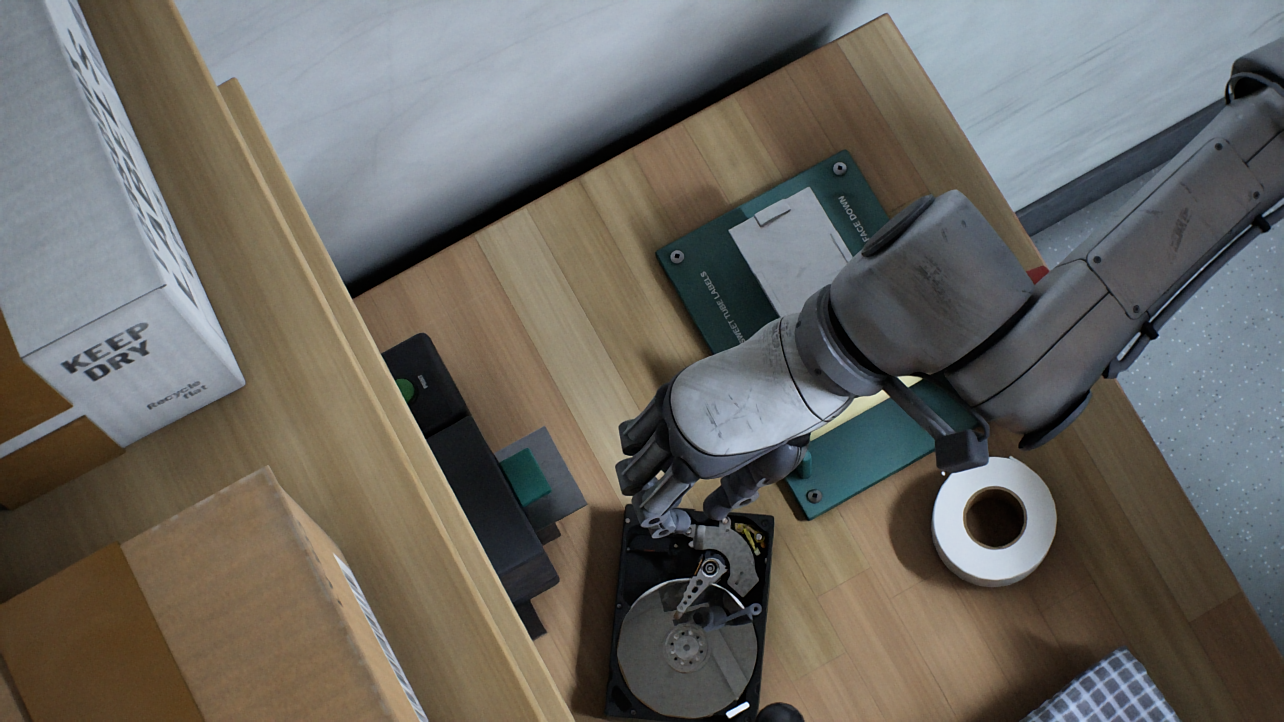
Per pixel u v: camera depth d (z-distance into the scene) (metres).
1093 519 1.598
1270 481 2.502
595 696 1.591
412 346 1.546
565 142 1.709
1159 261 1.275
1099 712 1.497
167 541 0.710
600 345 1.657
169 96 0.880
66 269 0.736
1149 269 1.273
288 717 0.693
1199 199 1.283
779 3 1.679
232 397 0.847
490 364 1.659
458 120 1.580
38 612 0.706
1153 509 1.597
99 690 0.698
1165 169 1.316
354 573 0.826
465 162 1.649
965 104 2.094
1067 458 1.611
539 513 1.579
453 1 1.422
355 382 0.845
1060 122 2.291
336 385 0.845
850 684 1.581
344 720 0.691
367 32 1.401
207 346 0.795
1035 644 1.578
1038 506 1.573
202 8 1.275
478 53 1.504
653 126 1.767
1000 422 1.281
